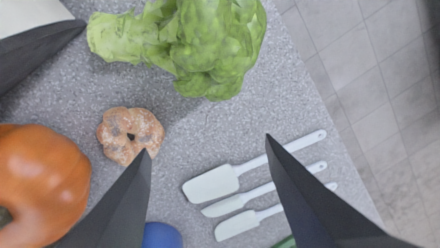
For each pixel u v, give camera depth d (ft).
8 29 0.580
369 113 4.988
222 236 1.438
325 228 0.221
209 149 1.184
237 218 1.394
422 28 4.352
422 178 6.221
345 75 4.495
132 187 0.305
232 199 1.308
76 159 0.934
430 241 7.671
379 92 4.801
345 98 4.720
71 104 0.971
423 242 7.622
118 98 0.995
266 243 1.582
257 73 1.055
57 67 0.903
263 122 1.171
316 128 1.244
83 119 1.007
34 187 0.782
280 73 1.074
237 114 1.126
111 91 0.977
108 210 0.266
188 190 1.210
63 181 0.857
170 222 1.350
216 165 1.234
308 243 0.271
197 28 0.496
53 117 0.981
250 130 1.178
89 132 1.036
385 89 4.795
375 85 4.711
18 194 0.763
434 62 4.720
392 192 6.254
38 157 0.804
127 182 0.302
